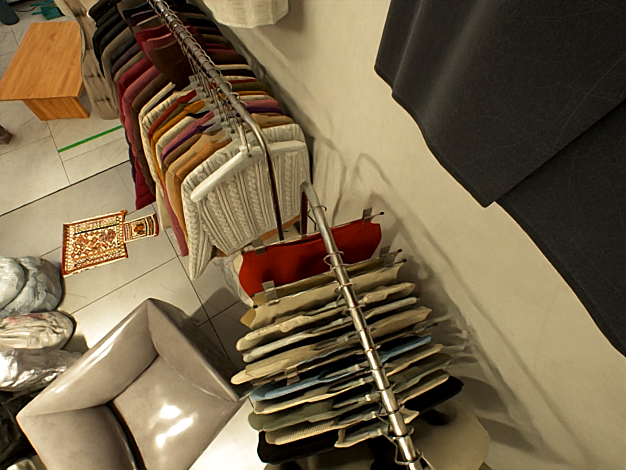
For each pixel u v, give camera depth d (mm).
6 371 1389
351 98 712
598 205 196
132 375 1381
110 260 2209
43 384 1626
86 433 1211
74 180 2531
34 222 2347
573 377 560
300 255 687
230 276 1882
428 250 763
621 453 555
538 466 846
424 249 776
